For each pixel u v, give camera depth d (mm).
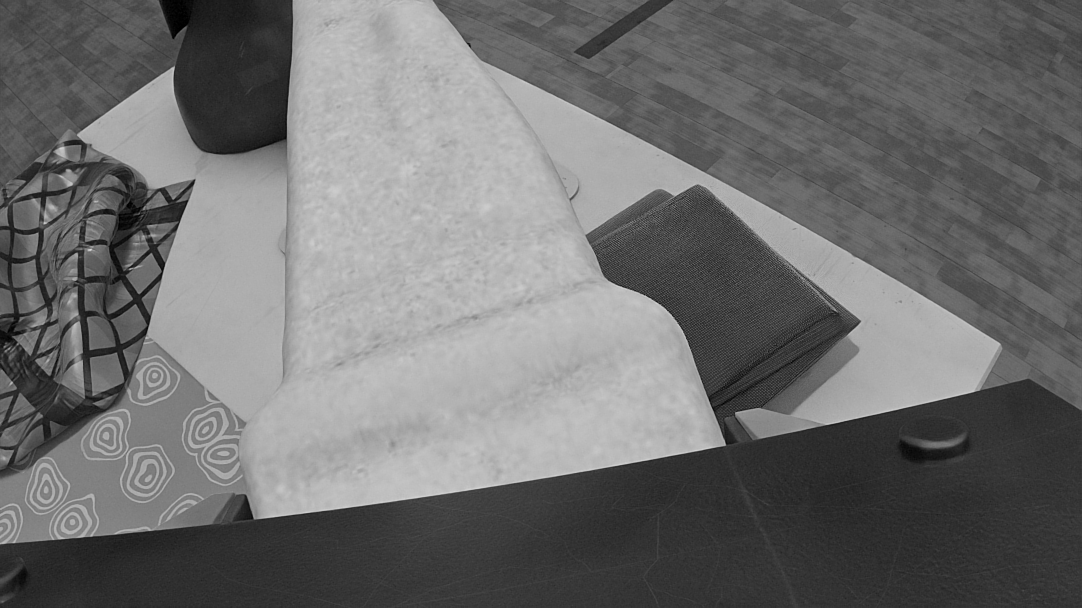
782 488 65
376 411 123
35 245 595
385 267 140
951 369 491
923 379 488
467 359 125
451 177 145
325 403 124
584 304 128
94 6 2413
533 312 128
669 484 69
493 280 134
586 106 1892
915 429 66
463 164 146
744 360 460
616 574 57
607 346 126
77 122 2023
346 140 150
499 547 63
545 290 133
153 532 72
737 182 1725
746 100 1884
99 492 469
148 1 2379
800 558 55
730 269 498
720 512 63
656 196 566
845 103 1869
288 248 145
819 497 62
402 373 125
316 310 136
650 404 121
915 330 510
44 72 2203
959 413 71
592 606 54
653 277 498
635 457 118
